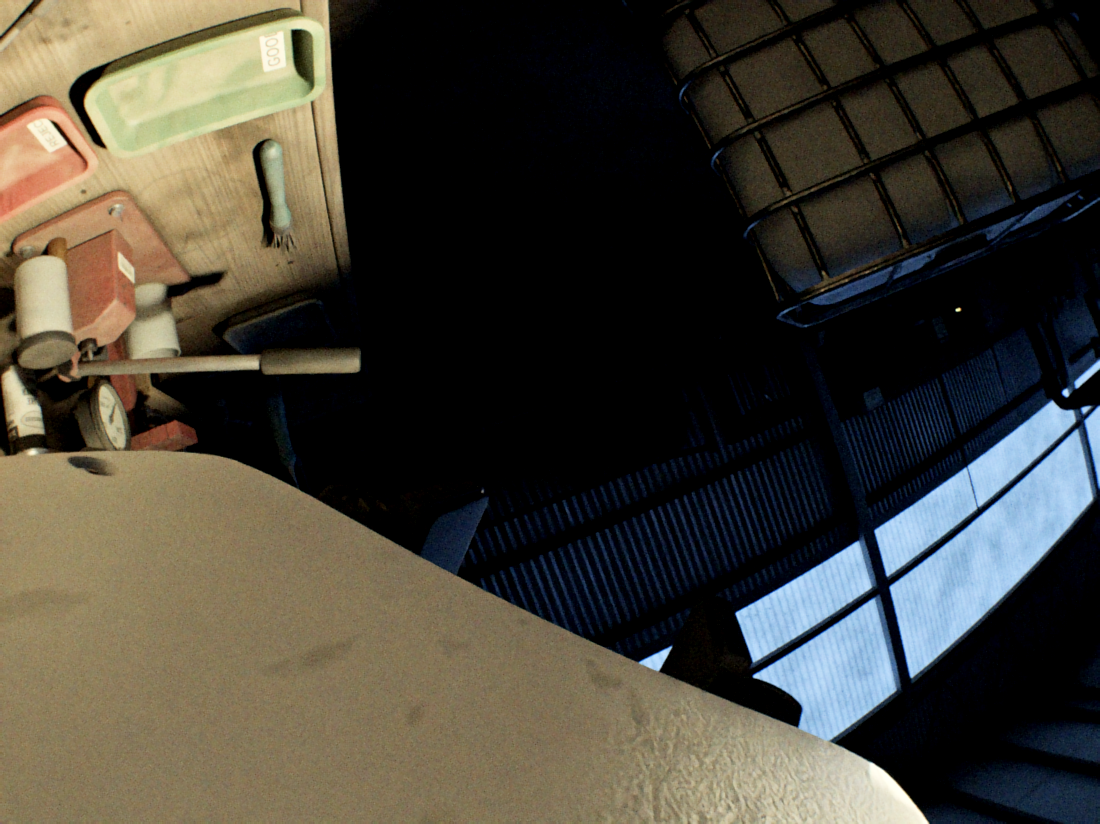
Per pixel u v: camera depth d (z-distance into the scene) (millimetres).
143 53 345
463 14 1613
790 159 1389
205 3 341
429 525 107
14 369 653
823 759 54
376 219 2782
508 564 4298
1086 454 6505
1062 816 3377
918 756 5067
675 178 3631
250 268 817
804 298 1388
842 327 5402
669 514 4776
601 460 3842
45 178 389
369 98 1859
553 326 3775
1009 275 2899
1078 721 4835
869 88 1275
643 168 3325
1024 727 5310
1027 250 6510
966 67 1151
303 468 2543
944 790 4623
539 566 4458
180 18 342
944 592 5431
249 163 579
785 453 5150
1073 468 6443
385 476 4281
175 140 437
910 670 5188
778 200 1394
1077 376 6775
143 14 315
